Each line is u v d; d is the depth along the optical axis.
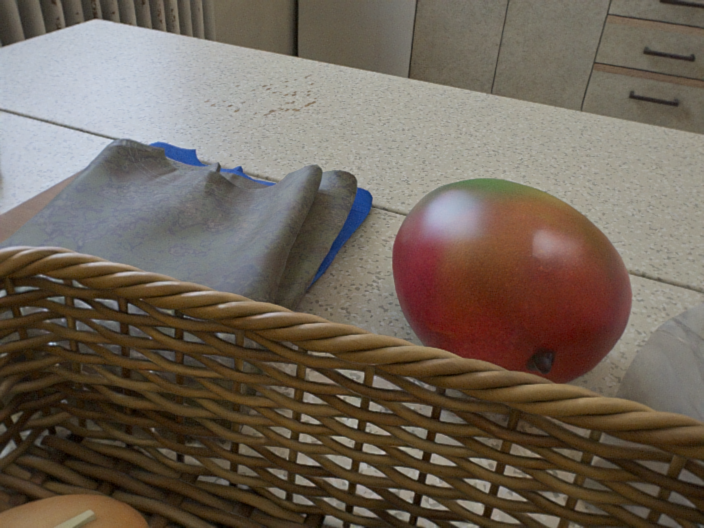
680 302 0.360
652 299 0.361
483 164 0.496
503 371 0.186
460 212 0.272
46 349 0.241
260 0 2.095
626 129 0.573
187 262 0.327
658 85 1.940
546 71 2.050
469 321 0.254
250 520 0.226
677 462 0.178
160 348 0.226
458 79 2.179
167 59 0.665
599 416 0.178
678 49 1.869
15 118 0.520
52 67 0.625
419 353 0.190
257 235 0.337
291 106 0.574
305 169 0.401
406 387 0.197
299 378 0.209
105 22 0.767
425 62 2.194
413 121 0.561
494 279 0.248
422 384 0.296
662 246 0.409
